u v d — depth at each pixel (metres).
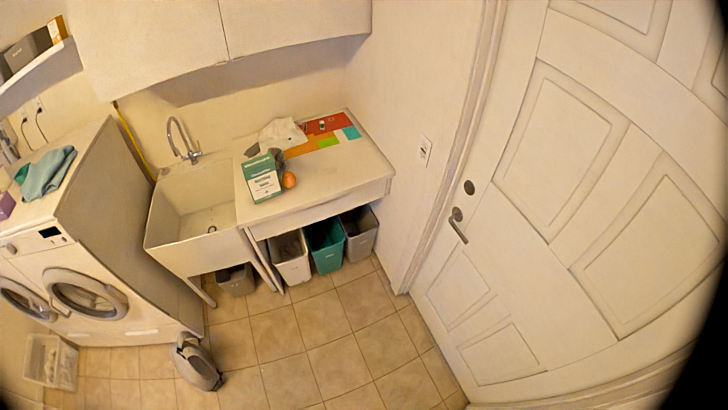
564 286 0.420
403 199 1.161
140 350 1.089
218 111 1.314
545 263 0.492
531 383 0.481
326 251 1.453
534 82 0.475
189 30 0.763
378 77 1.117
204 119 1.302
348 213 1.954
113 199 0.849
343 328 1.366
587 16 0.288
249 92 1.330
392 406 0.955
